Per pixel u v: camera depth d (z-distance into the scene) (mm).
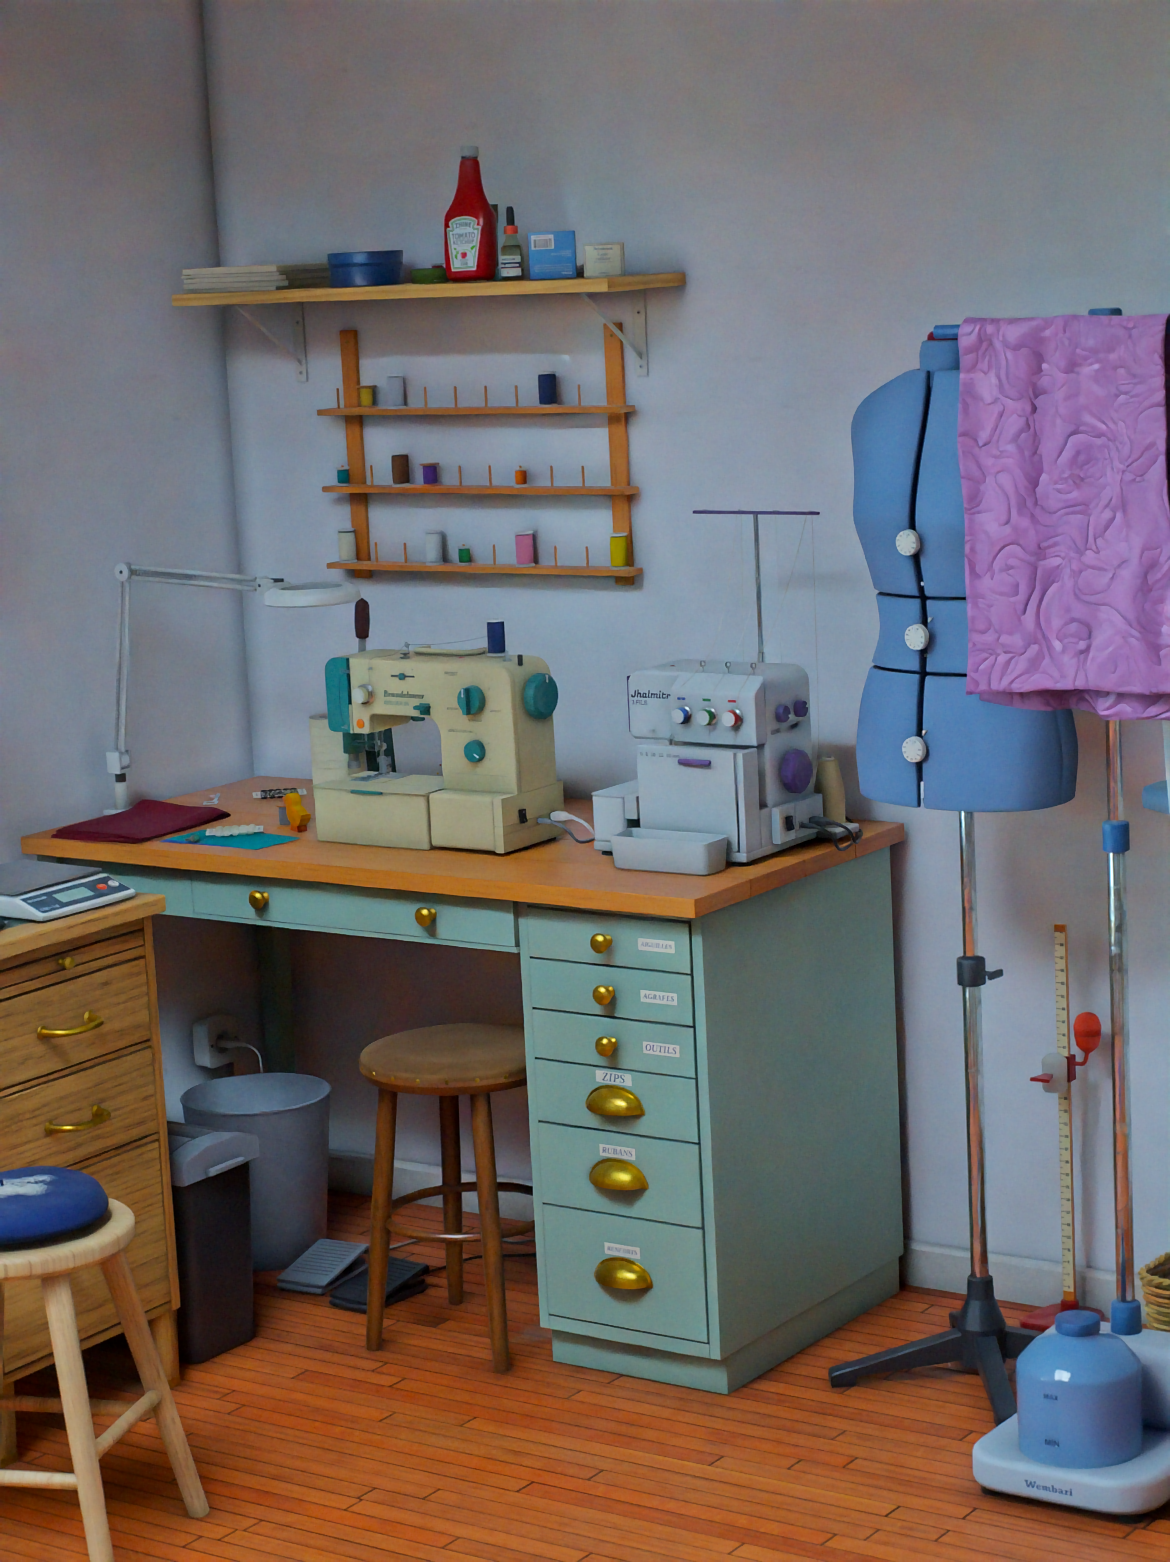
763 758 4757
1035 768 4448
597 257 5012
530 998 4772
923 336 4872
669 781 4771
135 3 5418
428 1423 4666
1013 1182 5033
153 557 5534
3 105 5183
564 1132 4773
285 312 5563
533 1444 4566
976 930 4624
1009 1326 4743
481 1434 4613
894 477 4472
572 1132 4765
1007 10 4704
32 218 5251
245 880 5040
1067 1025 4864
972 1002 4636
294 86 5469
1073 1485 4204
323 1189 5433
